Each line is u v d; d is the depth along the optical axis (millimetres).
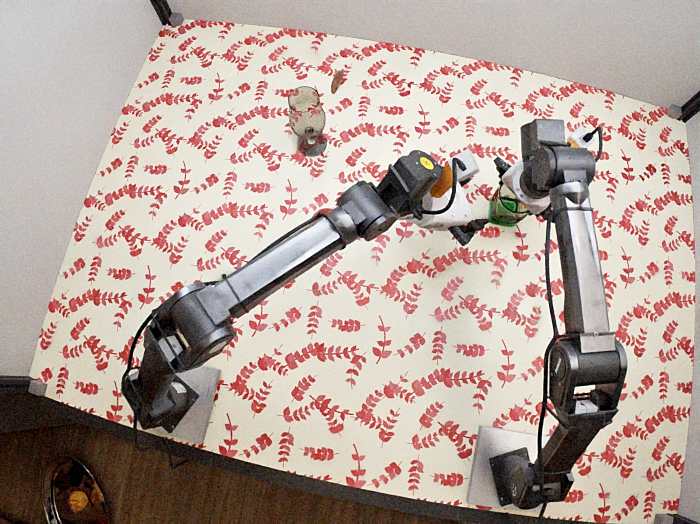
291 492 1453
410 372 840
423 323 866
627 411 811
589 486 773
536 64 1001
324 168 959
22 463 1461
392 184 605
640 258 898
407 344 855
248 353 852
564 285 536
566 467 565
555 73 1012
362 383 836
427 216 679
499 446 783
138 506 1431
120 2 885
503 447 782
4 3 582
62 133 821
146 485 1453
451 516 768
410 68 1031
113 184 955
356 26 1018
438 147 971
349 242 587
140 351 853
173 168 964
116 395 829
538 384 830
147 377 565
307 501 1444
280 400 828
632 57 885
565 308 534
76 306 879
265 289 534
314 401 827
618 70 938
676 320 859
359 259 902
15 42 633
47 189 814
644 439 794
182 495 1446
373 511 1433
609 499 764
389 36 1029
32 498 1424
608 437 798
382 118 992
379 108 1000
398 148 971
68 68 787
